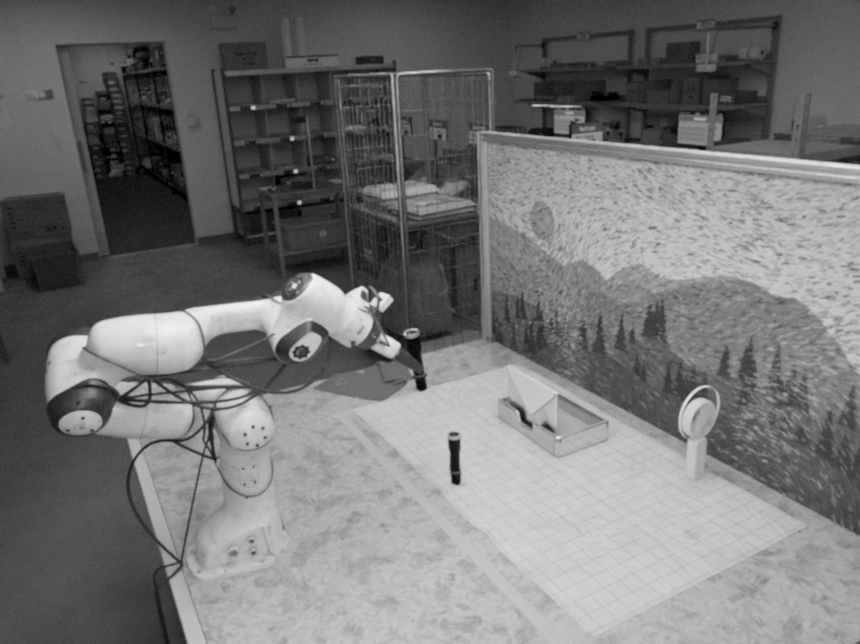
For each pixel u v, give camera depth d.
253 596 1.450
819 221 1.470
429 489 1.787
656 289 1.917
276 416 2.211
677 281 1.846
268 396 2.352
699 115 6.473
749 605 1.359
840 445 1.532
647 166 1.856
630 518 1.632
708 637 1.290
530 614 1.365
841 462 1.538
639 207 1.911
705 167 1.694
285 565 1.537
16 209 6.604
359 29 8.007
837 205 1.430
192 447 2.050
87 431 1.228
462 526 1.636
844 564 1.454
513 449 1.944
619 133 7.538
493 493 1.754
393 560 1.535
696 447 1.732
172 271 6.762
